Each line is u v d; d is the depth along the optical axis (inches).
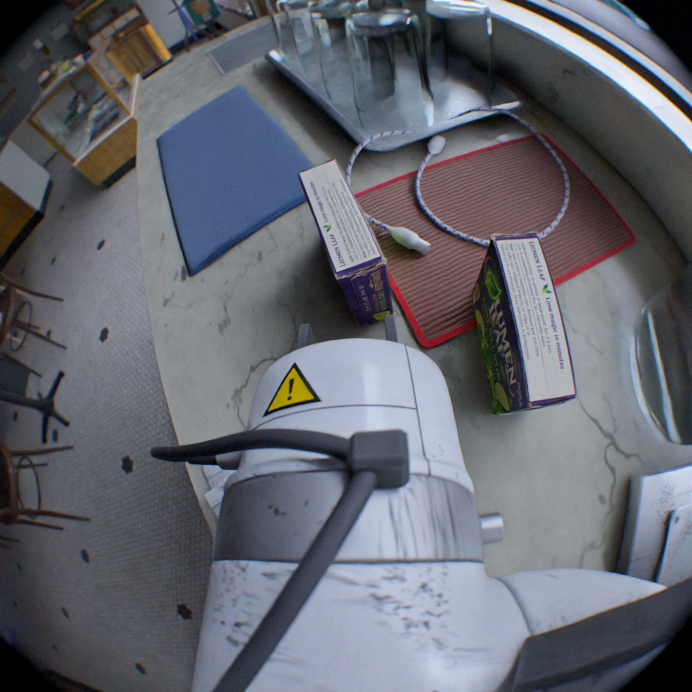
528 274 5.55
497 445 7.42
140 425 50.46
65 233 77.23
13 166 69.71
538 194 8.97
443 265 8.97
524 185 9.17
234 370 9.52
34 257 80.70
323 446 2.57
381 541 2.21
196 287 10.76
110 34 74.49
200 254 10.87
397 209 9.82
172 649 36.94
